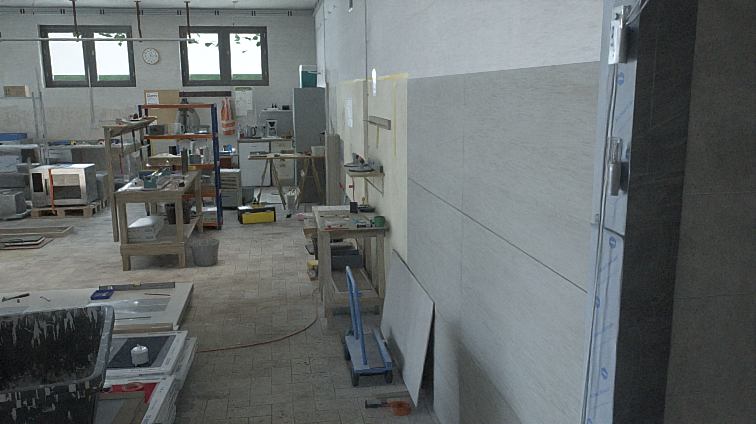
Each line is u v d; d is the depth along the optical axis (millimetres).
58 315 2627
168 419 3309
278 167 11775
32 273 6297
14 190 10134
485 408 2607
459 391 2987
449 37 2965
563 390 1870
